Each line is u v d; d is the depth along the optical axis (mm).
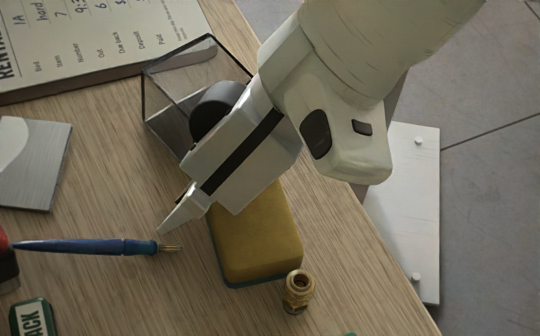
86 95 853
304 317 749
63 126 821
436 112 2098
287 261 743
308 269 776
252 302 750
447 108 2110
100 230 770
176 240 775
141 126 841
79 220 773
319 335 741
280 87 612
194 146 662
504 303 1822
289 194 819
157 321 729
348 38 587
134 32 902
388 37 576
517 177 2018
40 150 802
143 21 912
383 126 636
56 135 814
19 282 732
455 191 1971
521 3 2362
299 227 800
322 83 597
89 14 908
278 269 749
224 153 648
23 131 812
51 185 783
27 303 644
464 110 2114
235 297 751
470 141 2060
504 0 2359
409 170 1970
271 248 744
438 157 2003
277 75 610
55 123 822
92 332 715
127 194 795
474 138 2067
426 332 757
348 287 771
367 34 580
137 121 844
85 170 804
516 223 1943
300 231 798
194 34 911
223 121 637
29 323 634
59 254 752
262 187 655
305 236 795
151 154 824
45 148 804
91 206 783
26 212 771
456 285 1831
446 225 1914
